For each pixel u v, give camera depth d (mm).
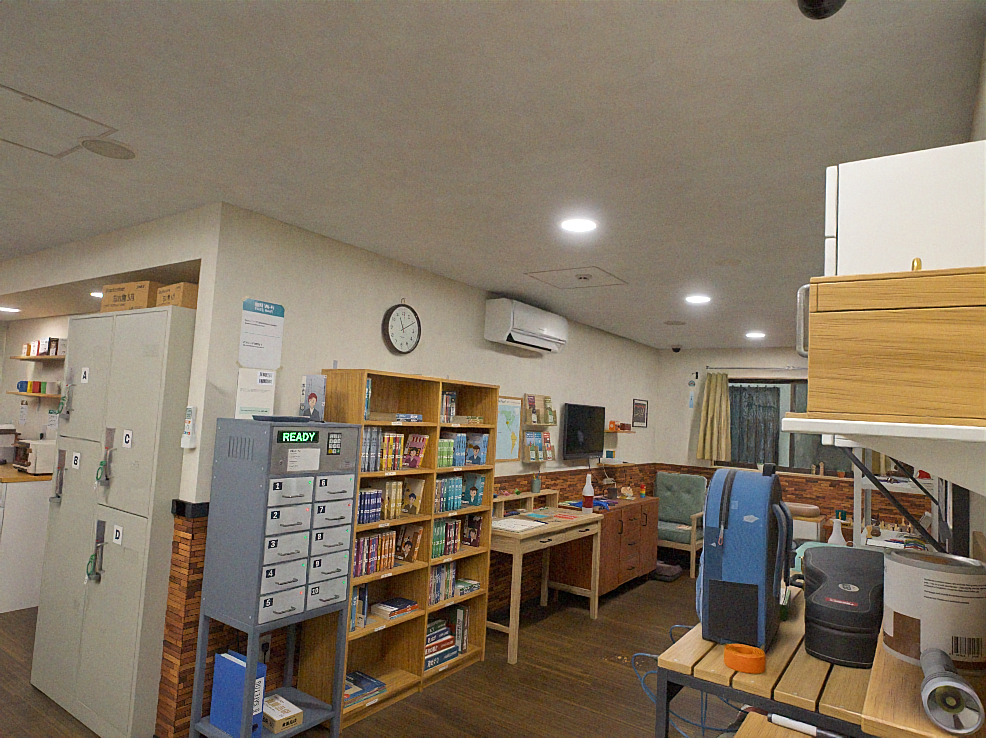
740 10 1212
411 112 1704
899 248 820
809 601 1516
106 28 1391
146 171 2269
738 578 1505
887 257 827
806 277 3278
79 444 2896
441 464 3307
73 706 2690
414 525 3214
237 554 2341
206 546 2464
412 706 2957
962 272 543
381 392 3281
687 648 1494
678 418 6599
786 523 1623
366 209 2563
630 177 2070
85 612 2706
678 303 4178
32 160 2224
